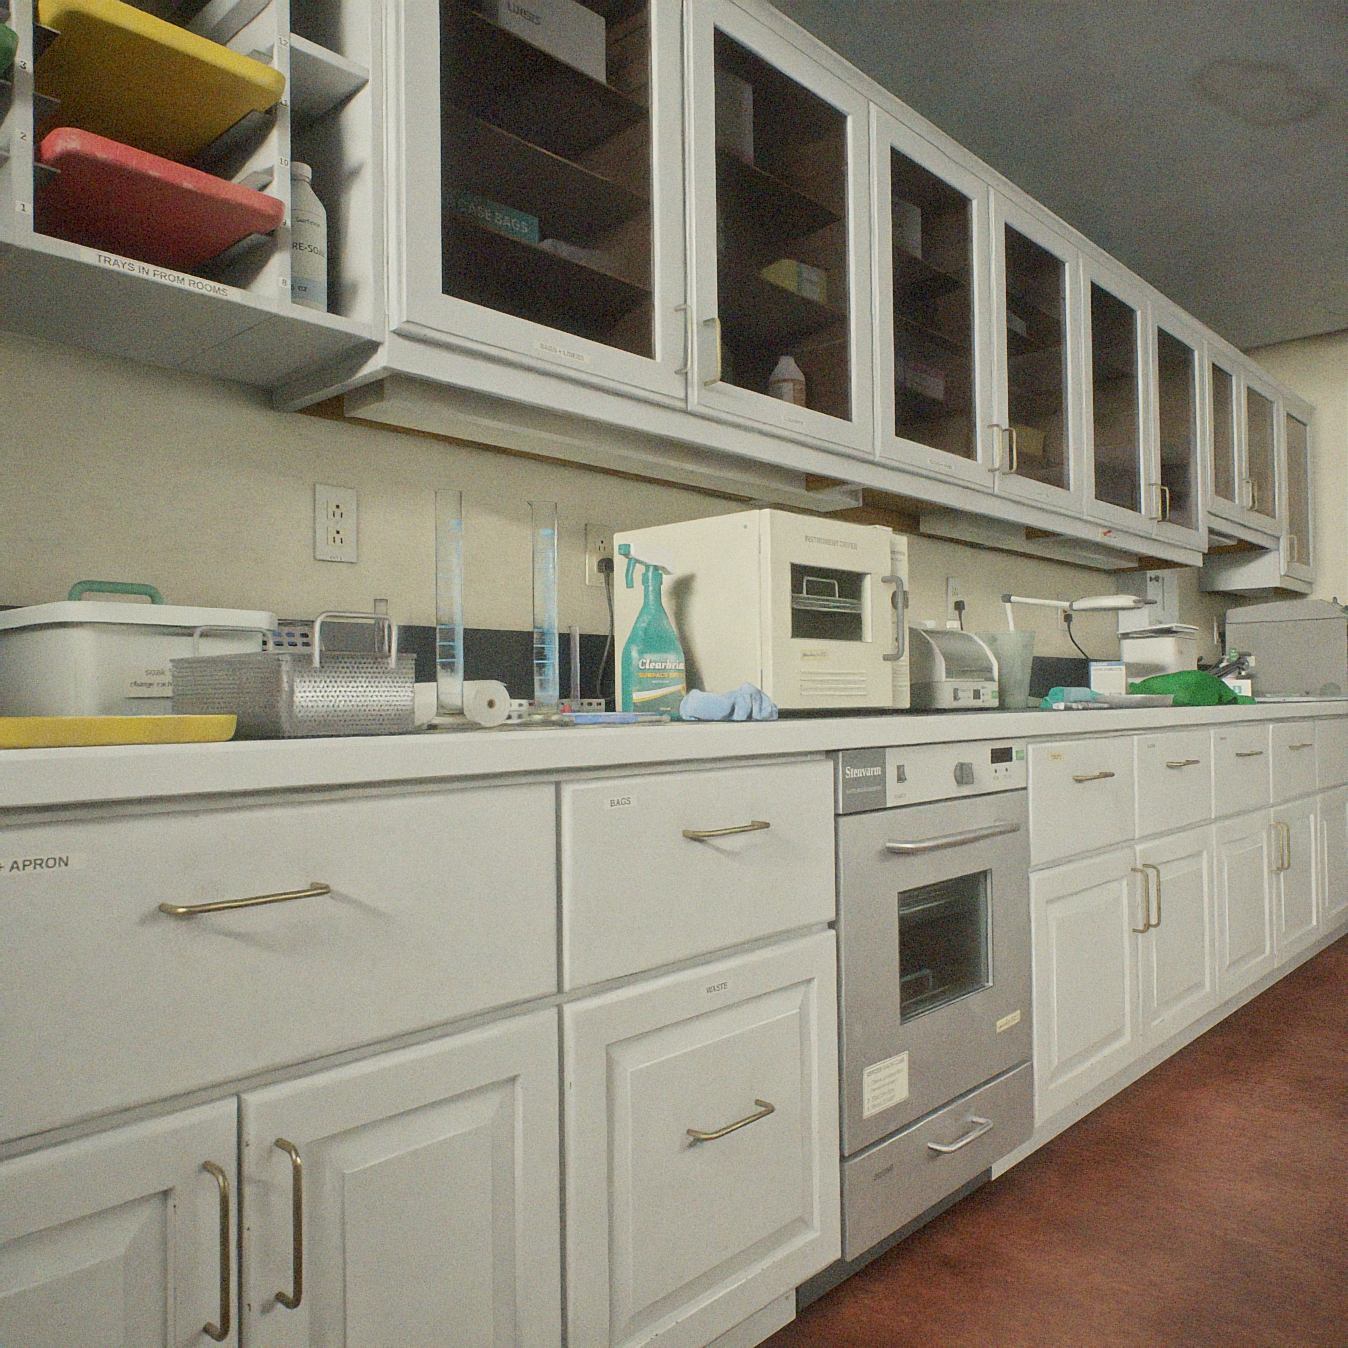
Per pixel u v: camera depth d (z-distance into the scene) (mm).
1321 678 4357
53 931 804
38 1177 793
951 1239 1807
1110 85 2799
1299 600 4413
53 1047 802
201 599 1523
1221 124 2998
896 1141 1629
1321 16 2525
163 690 1124
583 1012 1181
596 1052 1194
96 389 1429
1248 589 4586
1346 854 3738
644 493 2173
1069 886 2095
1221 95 2853
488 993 1090
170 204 1211
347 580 1689
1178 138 3070
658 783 1275
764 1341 1526
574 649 1626
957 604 3046
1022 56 2668
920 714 1950
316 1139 952
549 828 1152
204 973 884
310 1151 957
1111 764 2259
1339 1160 2094
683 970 1316
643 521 2169
